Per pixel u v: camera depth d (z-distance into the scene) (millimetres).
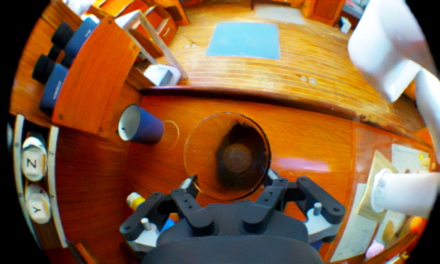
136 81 312
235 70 1279
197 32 1532
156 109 335
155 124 278
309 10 1169
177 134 307
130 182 305
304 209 82
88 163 193
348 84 1040
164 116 325
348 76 1056
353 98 1002
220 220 67
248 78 1235
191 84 1329
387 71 59
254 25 1398
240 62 1292
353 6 754
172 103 329
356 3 799
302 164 247
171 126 315
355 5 795
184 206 74
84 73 113
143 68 1564
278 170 254
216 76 1299
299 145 257
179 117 316
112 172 269
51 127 64
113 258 189
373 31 51
